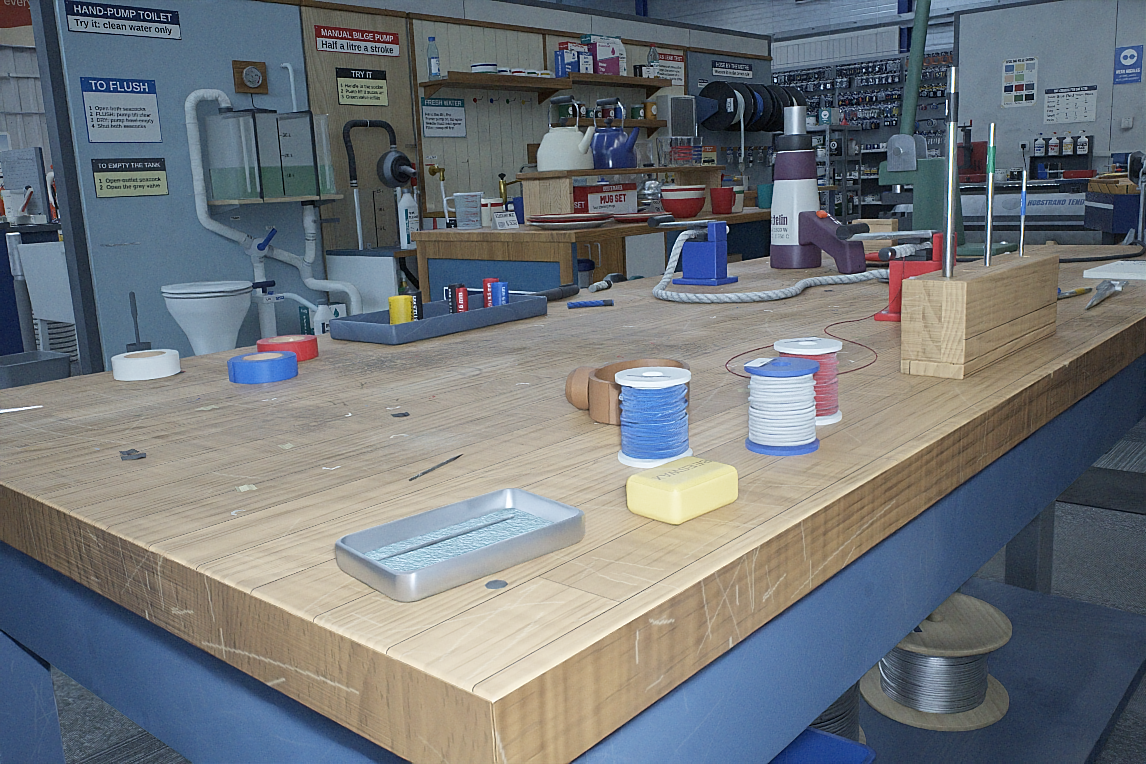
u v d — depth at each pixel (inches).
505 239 113.21
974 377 29.59
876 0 602.67
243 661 16.59
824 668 23.80
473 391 30.83
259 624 16.00
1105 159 332.83
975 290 29.37
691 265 57.86
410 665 13.44
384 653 13.88
